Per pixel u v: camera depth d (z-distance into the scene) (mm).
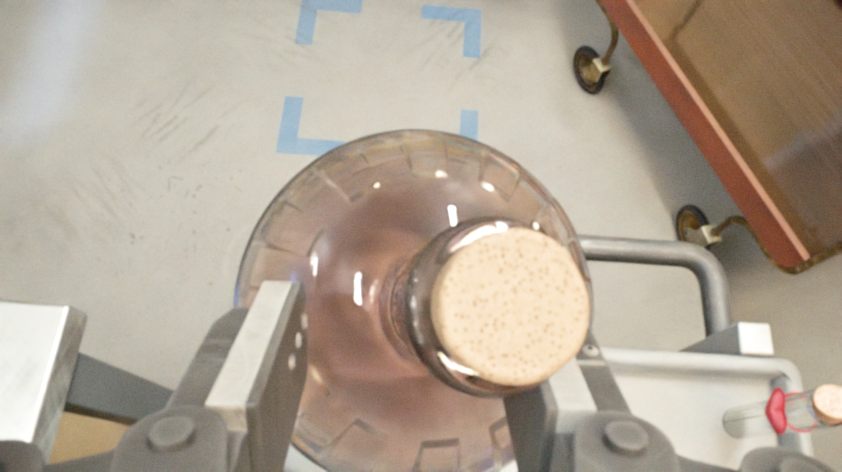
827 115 1206
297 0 1627
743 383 450
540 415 85
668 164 1503
